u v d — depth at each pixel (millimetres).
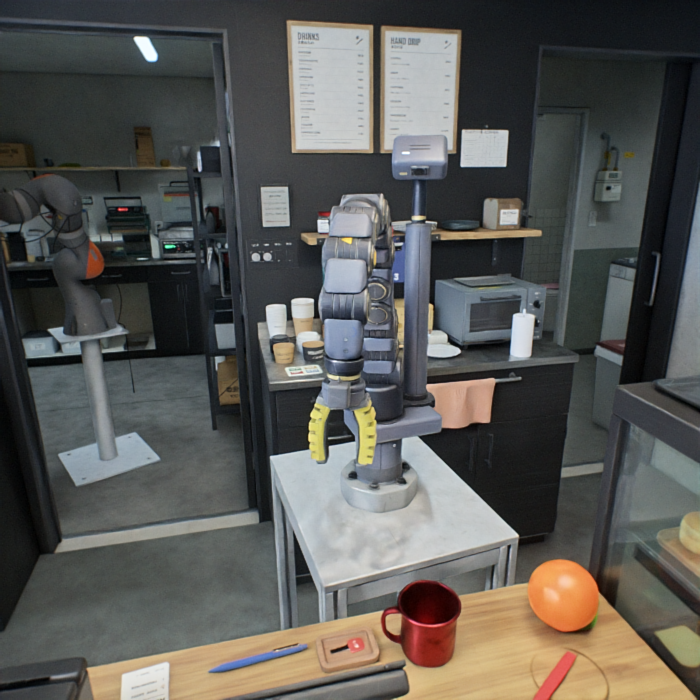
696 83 2548
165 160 4871
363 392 624
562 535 2472
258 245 2196
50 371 4636
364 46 2068
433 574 991
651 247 2811
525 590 895
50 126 4699
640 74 4302
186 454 3223
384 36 2069
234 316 2393
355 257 596
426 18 2105
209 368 3403
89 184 4900
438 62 2149
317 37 2020
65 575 2244
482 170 2337
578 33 2263
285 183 2159
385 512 1110
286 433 1899
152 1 1878
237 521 2590
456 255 2423
